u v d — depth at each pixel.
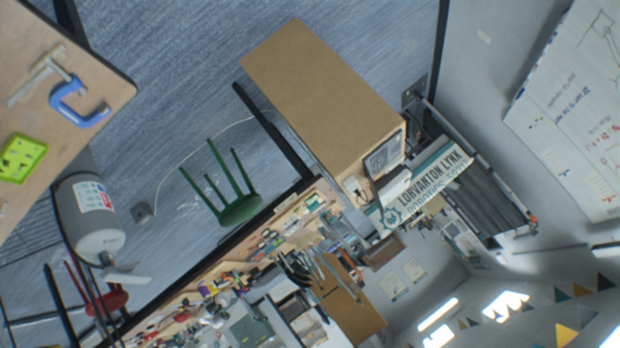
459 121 3.627
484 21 2.107
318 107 1.525
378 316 6.693
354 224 7.404
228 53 1.614
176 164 2.035
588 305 2.748
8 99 0.396
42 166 0.532
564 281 3.619
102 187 1.180
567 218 2.758
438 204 6.594
